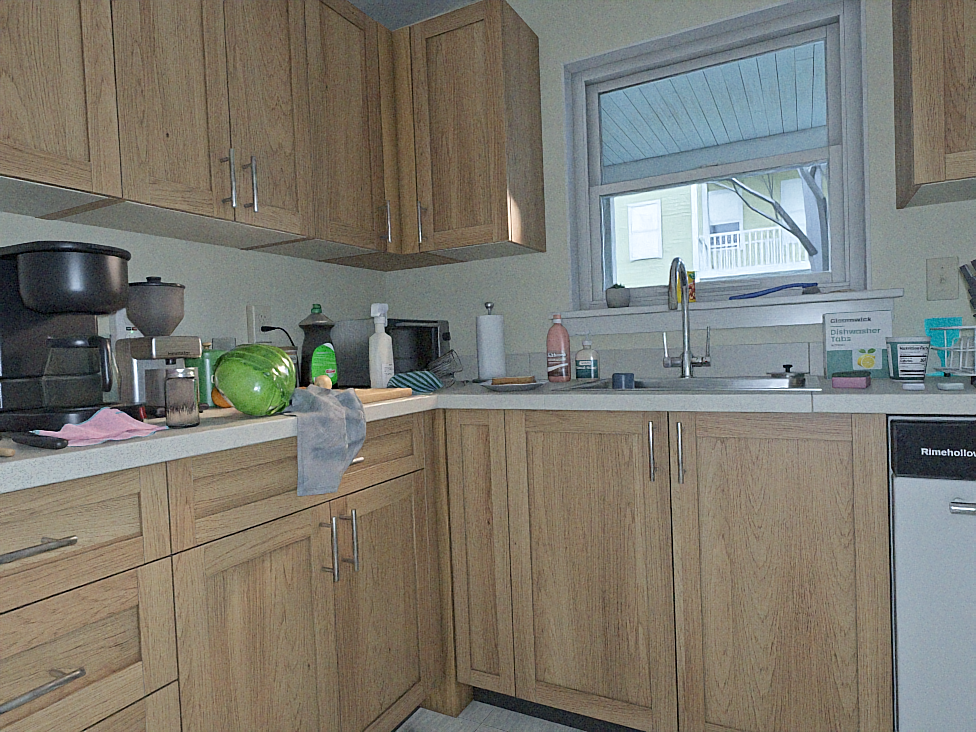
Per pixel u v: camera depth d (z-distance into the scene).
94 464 0.843
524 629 1.576
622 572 1.451
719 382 1.751
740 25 1.871
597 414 1.455
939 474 1.119
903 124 1.503
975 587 1.104
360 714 1.388
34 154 1.088
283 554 1.196
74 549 0.857
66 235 1.416
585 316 2.048
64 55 1.143
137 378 1.315
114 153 1.215
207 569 1.037
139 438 0.938
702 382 1.773
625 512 1.441
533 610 1.568
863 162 1.704
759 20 1.846
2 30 1.054
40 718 0.809
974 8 1.328
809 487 1.253
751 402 1.260
